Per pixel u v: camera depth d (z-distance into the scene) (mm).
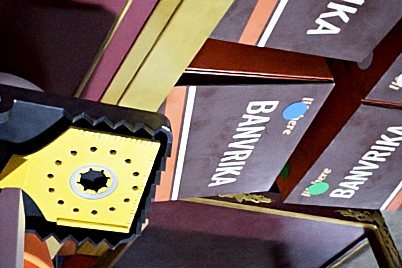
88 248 1341
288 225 1500
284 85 555
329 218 1496
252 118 583
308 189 725
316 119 688
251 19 464
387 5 502
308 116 609
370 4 494
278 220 1469
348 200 762
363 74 611
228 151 619
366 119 633
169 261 1537
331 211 1518
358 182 731
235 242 1521
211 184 664
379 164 706
